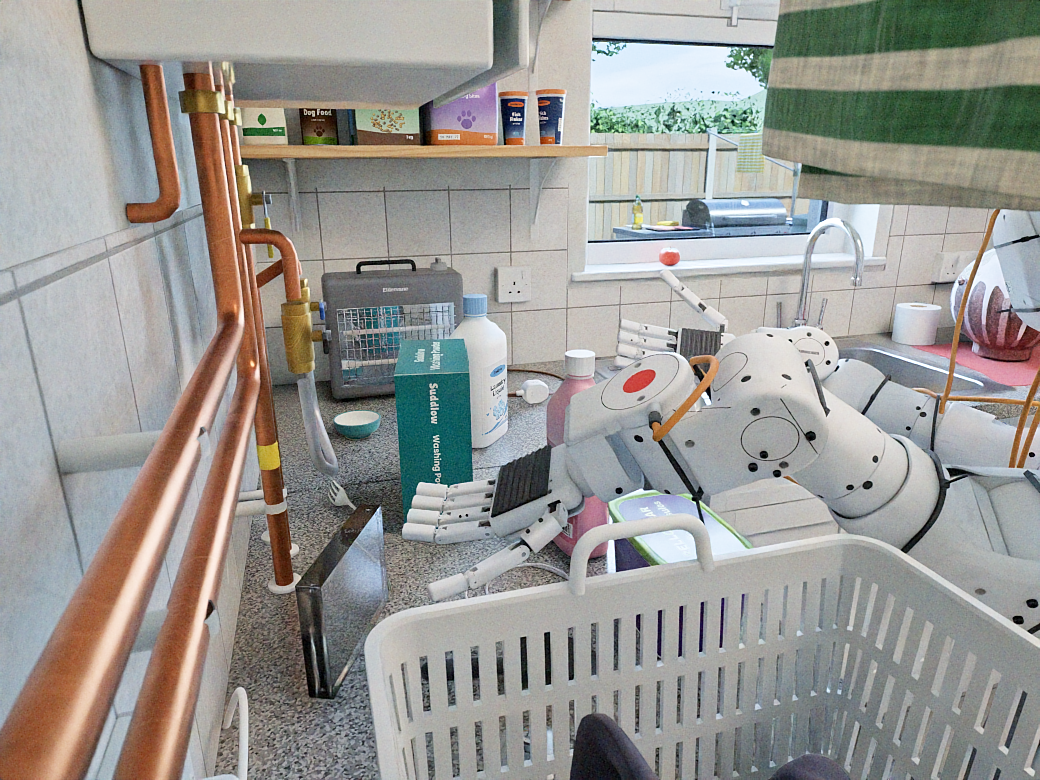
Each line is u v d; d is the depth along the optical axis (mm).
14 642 266
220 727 641
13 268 303
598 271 1804
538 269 1763
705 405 572
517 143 1526
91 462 329
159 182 511
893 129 270
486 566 558
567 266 1789
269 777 591
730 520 1440
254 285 746
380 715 362
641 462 583
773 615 527
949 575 557
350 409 1493
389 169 1598
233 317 582
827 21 306
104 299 420
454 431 940
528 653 475
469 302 1234
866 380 952
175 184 513
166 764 238
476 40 515
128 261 483
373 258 1641
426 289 1503
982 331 1777
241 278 658
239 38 472
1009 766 427
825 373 942
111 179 484
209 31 466
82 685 174
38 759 151
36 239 341
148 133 615
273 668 720
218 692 648
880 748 524
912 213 2032
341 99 742
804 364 562
